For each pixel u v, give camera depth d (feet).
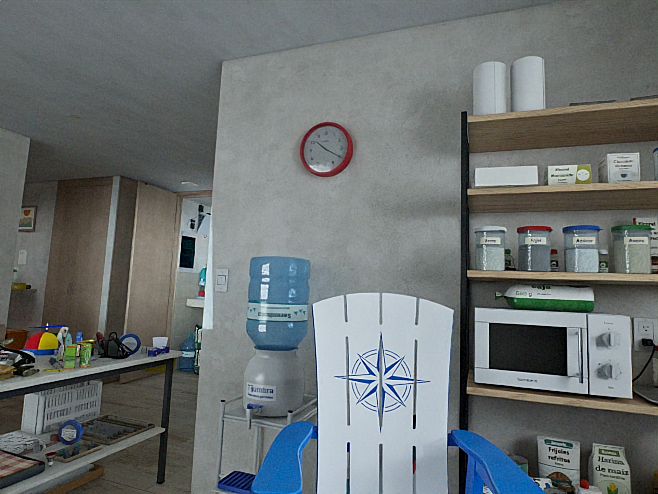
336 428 3.921
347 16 6.098
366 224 6.162
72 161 14.259
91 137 11.763
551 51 5.549
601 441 4.833
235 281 6.828
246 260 6.803
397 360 4.228
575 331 4.126
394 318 4.407
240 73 7.308
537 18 5.664
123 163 14.261
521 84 4.748
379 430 3.978
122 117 10.230
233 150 7.159
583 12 5.467
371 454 3.893
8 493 5.258
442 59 6.062
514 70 4.847
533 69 4.713
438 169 5.889
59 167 15.102
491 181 4.459
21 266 17.253
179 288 18.516
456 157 5.821
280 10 6.025
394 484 3.786
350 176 6.344
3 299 11.307
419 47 6.208
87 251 16.027
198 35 6.715
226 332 6.771
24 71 8.099
